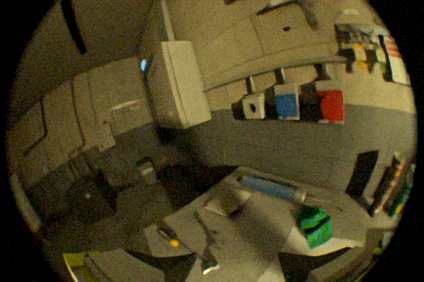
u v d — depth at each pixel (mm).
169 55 563
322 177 330
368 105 124
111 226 1109
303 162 395
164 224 403
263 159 570
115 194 1886
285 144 444
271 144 503
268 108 452
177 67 597
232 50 456
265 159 559
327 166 306
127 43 1399
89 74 1400
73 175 1317
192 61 647
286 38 264
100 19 519
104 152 1849
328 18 104
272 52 332
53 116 918
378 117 96
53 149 954
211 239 306
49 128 855
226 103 630
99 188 1318
